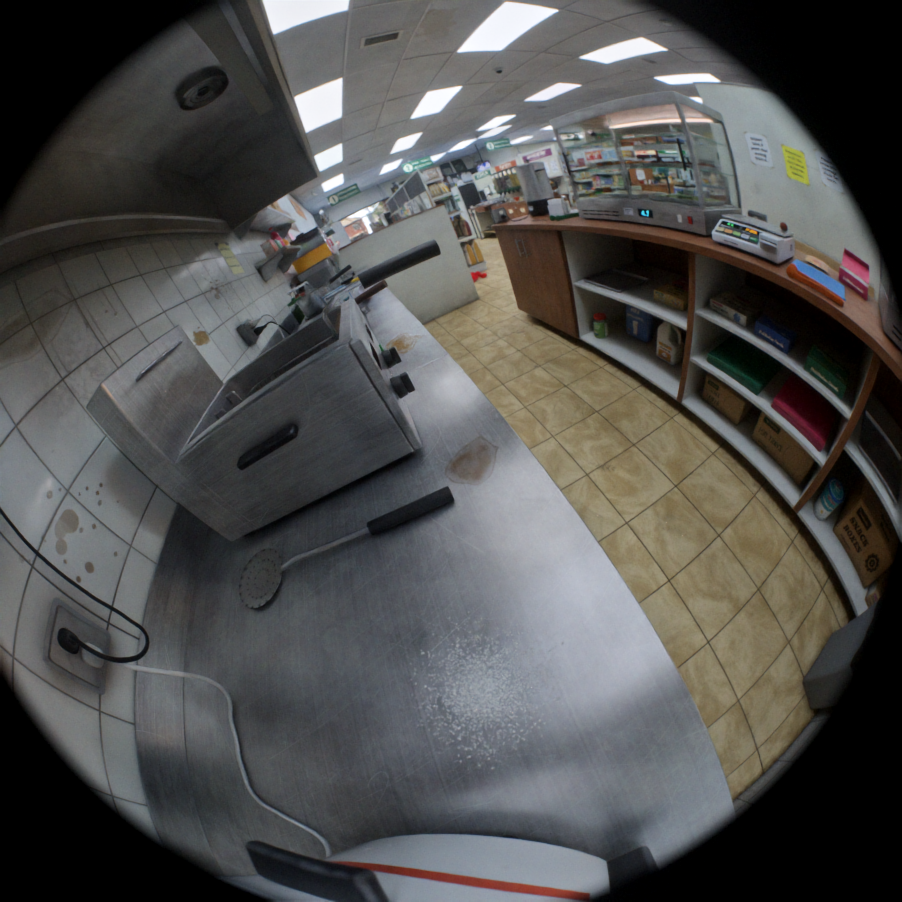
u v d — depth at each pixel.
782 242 0.301
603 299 1.693
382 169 6.291
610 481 1.166
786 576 0.457
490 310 2.913
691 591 0.698
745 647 0.425
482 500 0.328
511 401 1.796
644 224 0.917
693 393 1.134
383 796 0.125
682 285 1.043
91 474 0.273
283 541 0.402
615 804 0.063
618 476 1.163
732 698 0.327
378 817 0.105
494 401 1.859
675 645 0.606
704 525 0.821
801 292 0.281
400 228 2.594
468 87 2.200
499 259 4.411
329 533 0.380
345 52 0.857
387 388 0.342
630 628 0.174
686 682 0.489
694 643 0.568
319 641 0.268
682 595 0.709
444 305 3.240
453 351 2.547
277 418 0.324
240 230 1.267
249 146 0.872
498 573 0.261
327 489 0.410
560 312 1.872
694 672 0.497
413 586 0.284
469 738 0.158
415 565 0.301
